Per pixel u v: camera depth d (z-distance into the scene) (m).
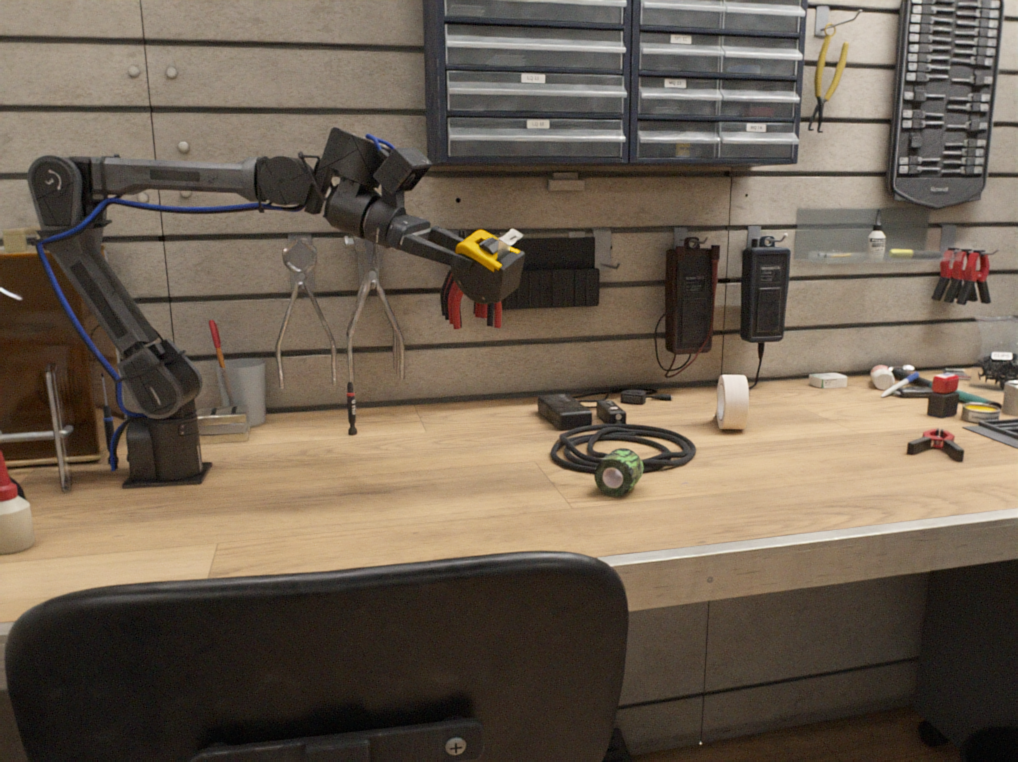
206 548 0.869
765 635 1.759
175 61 1.249
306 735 0.539
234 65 1.270
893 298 1.645
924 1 1.490
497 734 0.575
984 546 0.936
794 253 1.570
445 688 0.551
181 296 1.333
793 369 1.627
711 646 1.732
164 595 0.499
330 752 0.520
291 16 1.273
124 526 0.928
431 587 0.525
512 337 1.475
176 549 0.867
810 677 1.818
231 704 0.524
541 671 0.572
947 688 1.671
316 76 1.301
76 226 0.974
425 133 1.360
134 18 1.223
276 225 1.338
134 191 0.999
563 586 0.556
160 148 1.271
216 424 1.230
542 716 0.584
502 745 0.579
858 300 1.627
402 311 1.418
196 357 1.364
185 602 0.499
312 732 0.539
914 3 1.493
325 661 0.525
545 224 1.443
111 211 1.275
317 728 0.539
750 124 1.331
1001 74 1.602
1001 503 0.978
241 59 1.270
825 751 1.752
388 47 1.326
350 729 0.544
